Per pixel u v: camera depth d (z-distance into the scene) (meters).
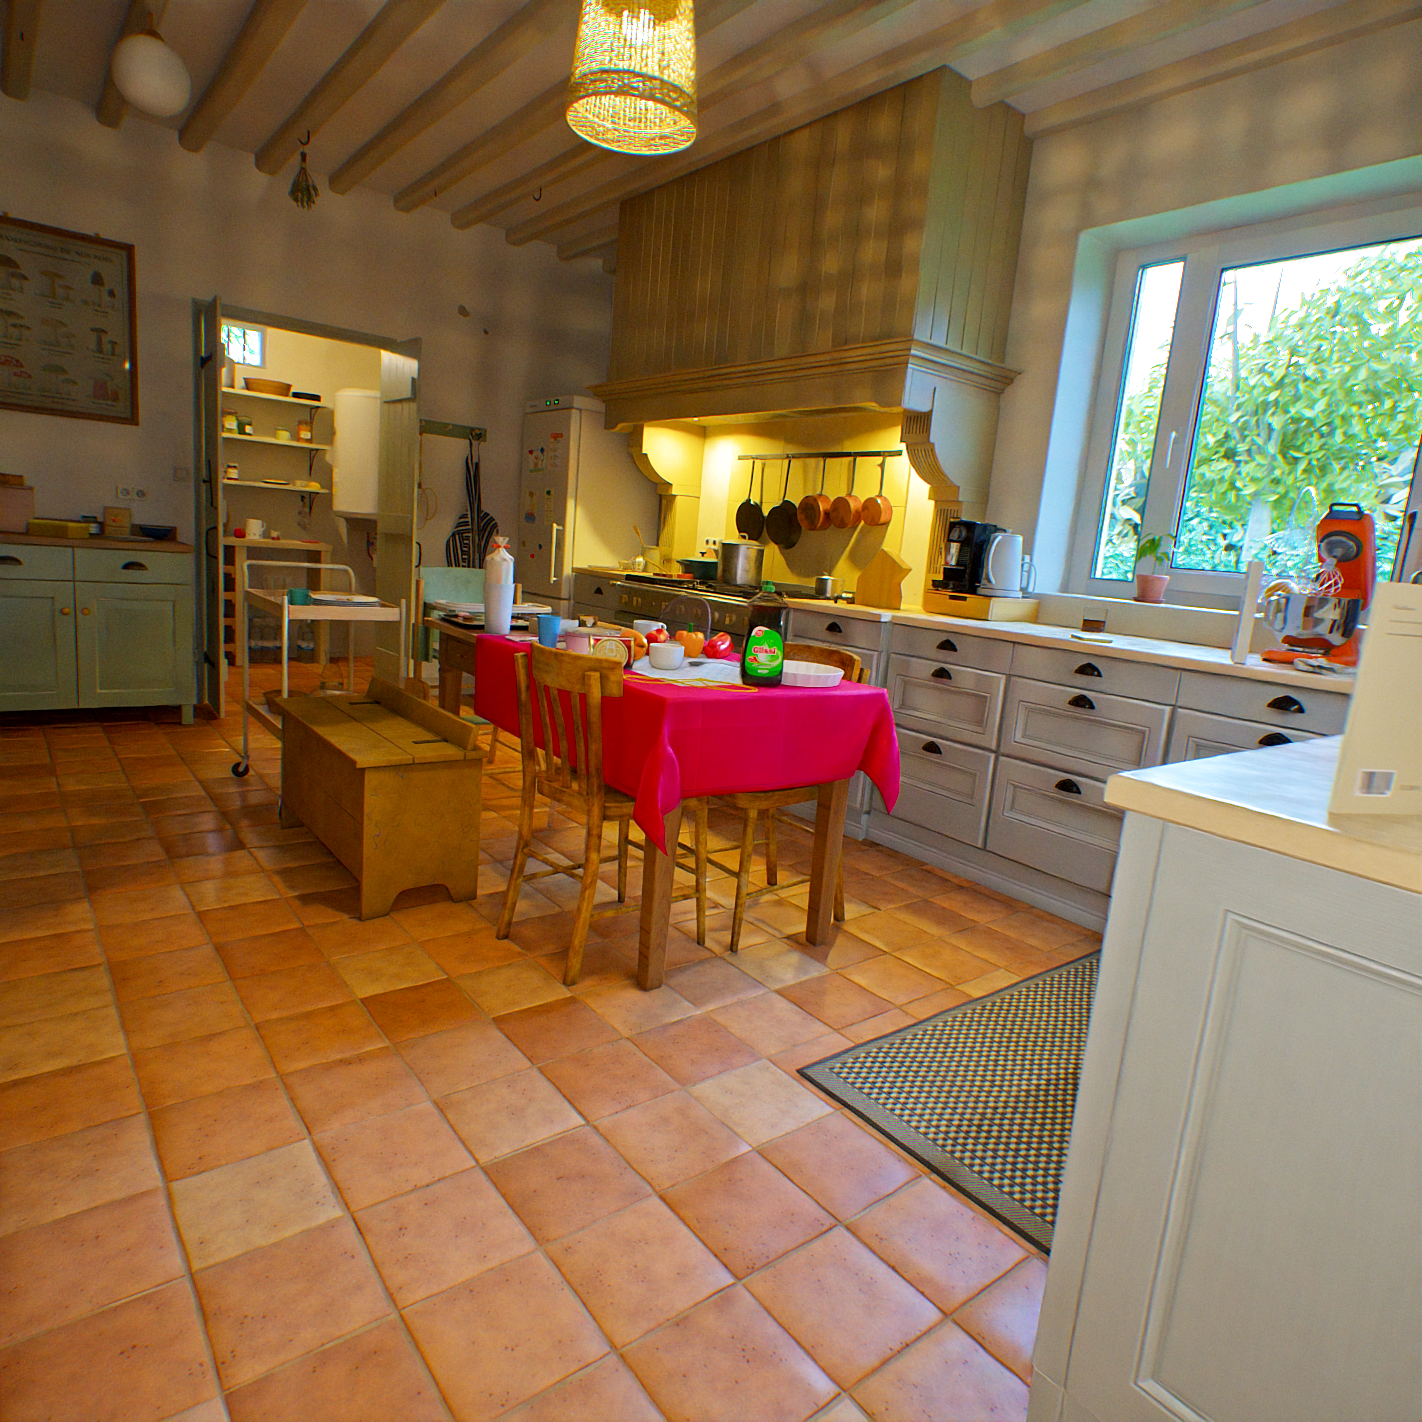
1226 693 2.562
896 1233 1.527
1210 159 3.133
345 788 2.601
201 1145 1.593
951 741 3.313
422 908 2.634
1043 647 3.001
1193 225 3.358
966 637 3.233
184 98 3.314
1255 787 0.972
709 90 3.479
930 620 3.328
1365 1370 0.835
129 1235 1.387
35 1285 1.286
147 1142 1.588
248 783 3.665
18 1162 1.516
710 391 4.361
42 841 2.886
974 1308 1.386
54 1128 1.603
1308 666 2.471
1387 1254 0.818
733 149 3.963
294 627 6.782
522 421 5.847
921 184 3.358
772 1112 1.825
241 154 4.651
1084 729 2.907
